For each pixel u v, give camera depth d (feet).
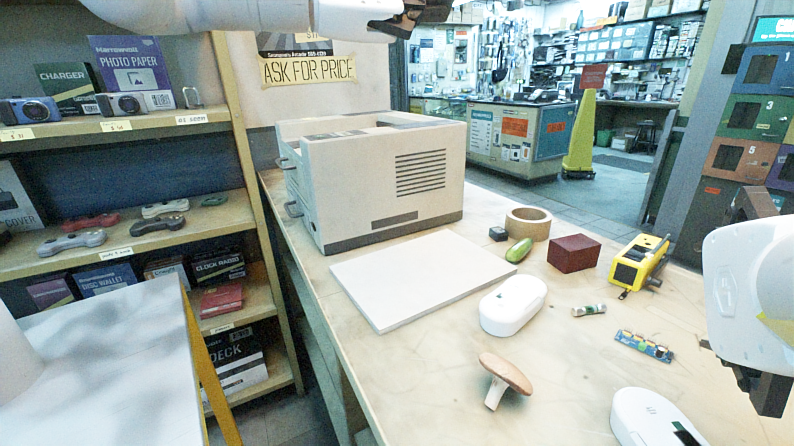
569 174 13.164
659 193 8.811
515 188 12.419
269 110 4.343
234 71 4.008
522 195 11.698
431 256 2.148
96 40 3.119
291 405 4.519
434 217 2.584
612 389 1.242
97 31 3.352
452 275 1.936
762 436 1.051
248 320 3.820
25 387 1.334
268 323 5.490
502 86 21.942
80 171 3.688
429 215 2.559
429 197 2.497
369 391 1.286
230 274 4.508
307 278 2.044
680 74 15.777
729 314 0.730
